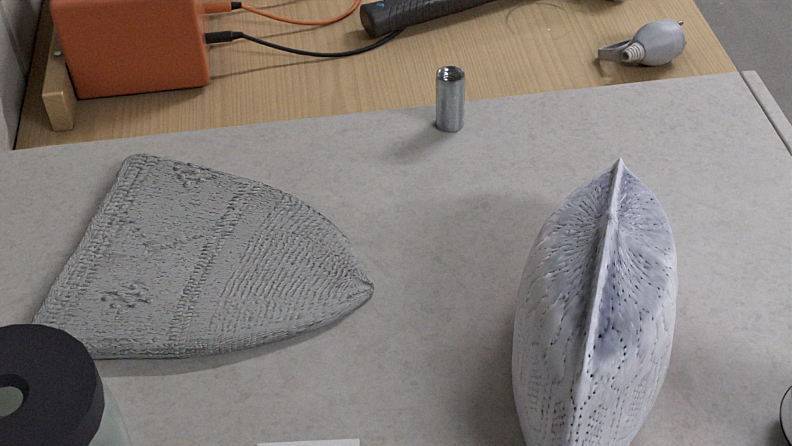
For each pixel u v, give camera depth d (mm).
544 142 734
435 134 744
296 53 956
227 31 933
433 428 565
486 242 665
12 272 657
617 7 1015
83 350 463
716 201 687
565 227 547
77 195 707
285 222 667
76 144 746
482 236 669
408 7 973
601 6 1017
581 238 534
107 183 715
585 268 519
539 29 991
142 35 883
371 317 623
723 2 2374
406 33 992
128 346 595
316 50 976
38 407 442
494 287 638
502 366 594
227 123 901
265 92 931
